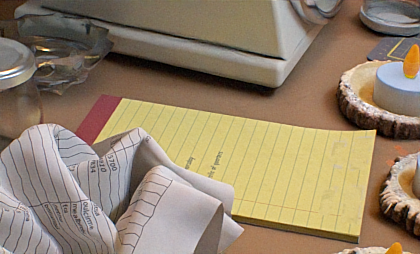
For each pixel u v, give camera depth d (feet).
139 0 2.624
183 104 2.536
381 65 2.663
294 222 2.083
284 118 2.506
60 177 1.795
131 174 1.966
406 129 2.430
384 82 2.480
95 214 1.808
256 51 2.574
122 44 2.670
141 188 1.853
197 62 2.615
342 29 3.008
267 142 2.362
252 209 2.115
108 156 1.883
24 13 2.738
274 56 2.564
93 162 1.886
